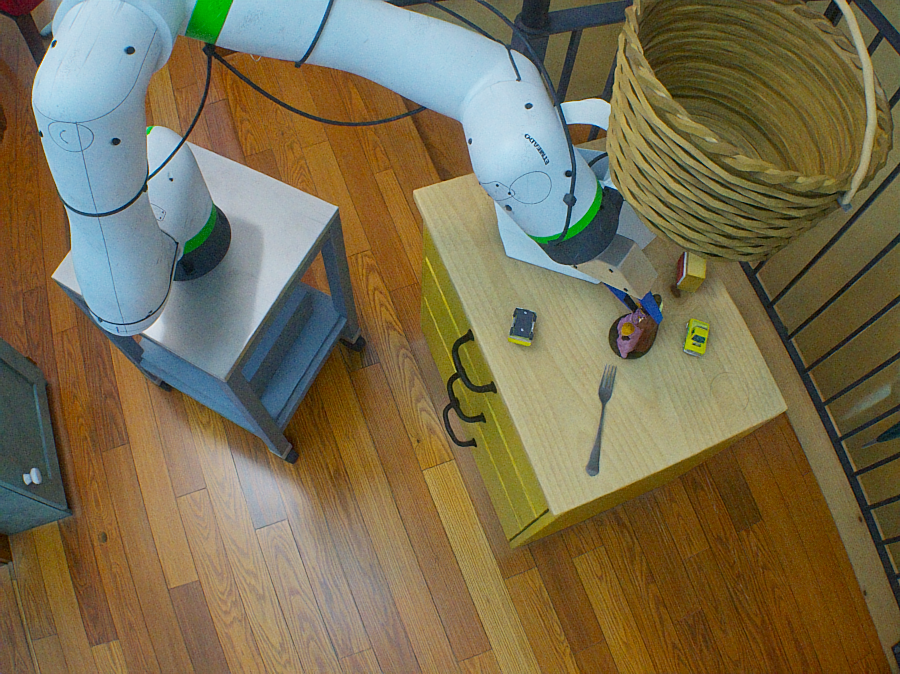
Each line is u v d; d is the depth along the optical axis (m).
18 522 1.437
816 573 1.526
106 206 0.624
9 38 2.170
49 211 1.862
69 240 1.824
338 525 1.559
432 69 0.706
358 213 1.871
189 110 2.006
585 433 0.975
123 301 0.798
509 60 0.735
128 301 0.802
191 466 1.597
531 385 1.001
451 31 0.708
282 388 1.449
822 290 2.706
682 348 1.029
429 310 1.455
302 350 1.483
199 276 1.109
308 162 1.934
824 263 2.638
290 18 0.628
